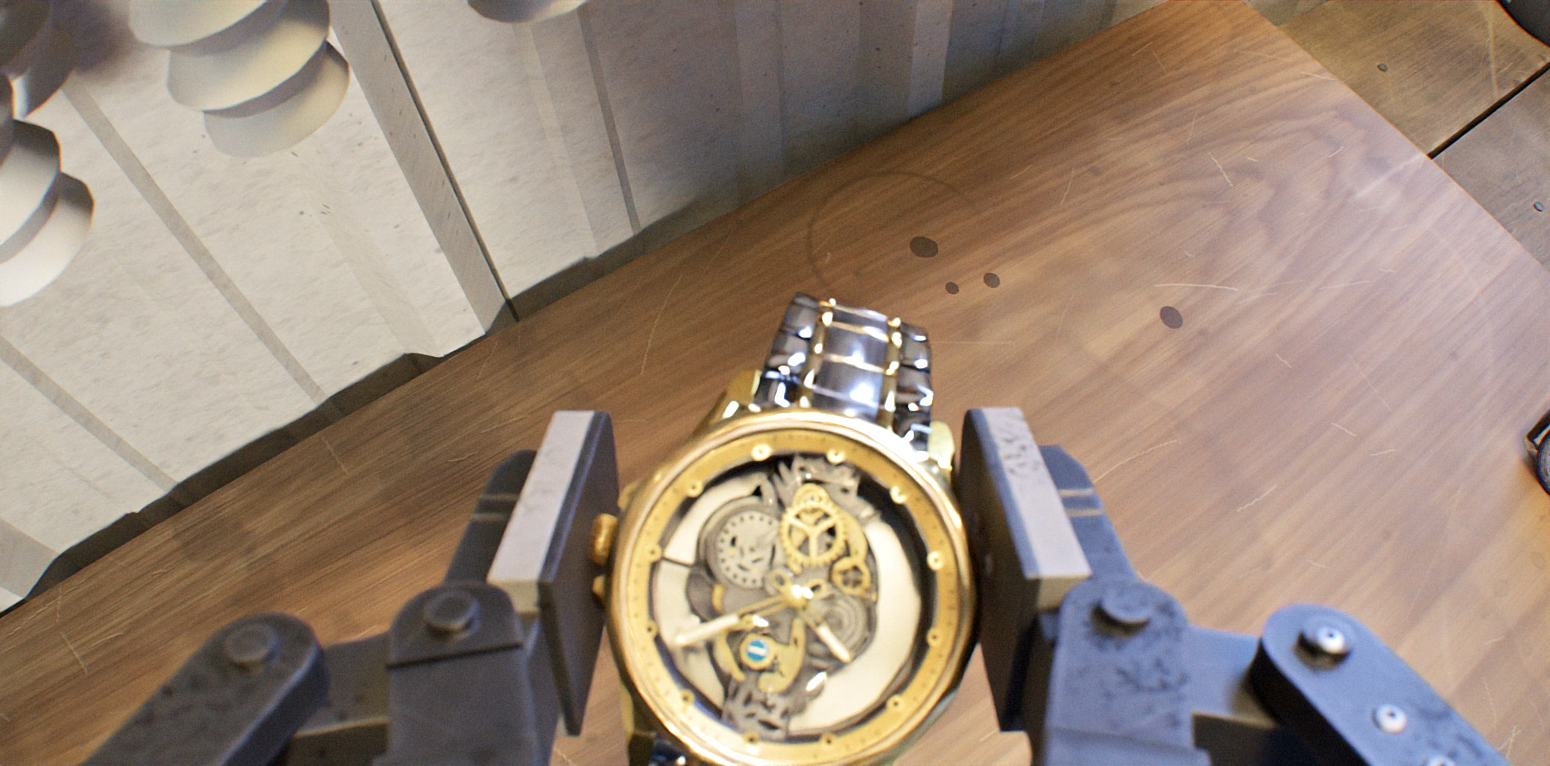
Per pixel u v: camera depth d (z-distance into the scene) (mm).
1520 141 510
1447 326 362
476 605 84
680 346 370
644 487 110
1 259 118
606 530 111
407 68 292
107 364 299
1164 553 320
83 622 316
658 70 355
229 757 68
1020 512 101
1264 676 79
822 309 136
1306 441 338
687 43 353
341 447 352
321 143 272
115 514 352
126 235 267
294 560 329
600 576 116
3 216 114
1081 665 79
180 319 303
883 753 104
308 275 329
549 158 358
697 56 361
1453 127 515
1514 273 375
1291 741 77
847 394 119
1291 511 324
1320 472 332
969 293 378
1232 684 82
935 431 117
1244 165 409
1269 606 307
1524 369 349
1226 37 454
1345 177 405
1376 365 354
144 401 322
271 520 337
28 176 117
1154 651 80
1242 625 305
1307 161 410
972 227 394
